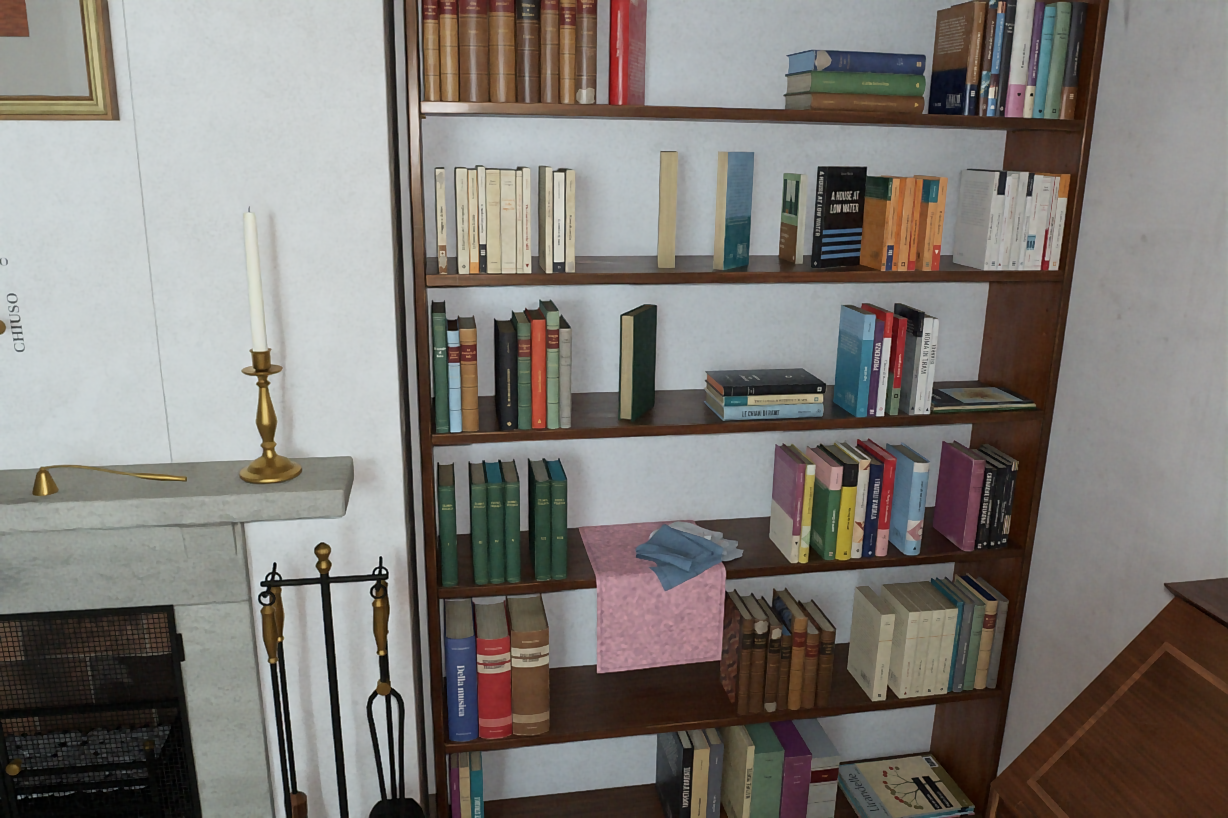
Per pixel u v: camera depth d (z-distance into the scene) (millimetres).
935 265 1879
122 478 1446
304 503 1411
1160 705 1250
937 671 2152
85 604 1532
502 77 1637
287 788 1546
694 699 2138
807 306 2128
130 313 1452
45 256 1407
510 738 1985
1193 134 1604
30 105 1328
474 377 1772
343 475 1479
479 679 1949
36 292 1418
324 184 1454
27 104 1328
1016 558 2125
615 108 1673
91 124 1371
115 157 1389
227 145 1413
